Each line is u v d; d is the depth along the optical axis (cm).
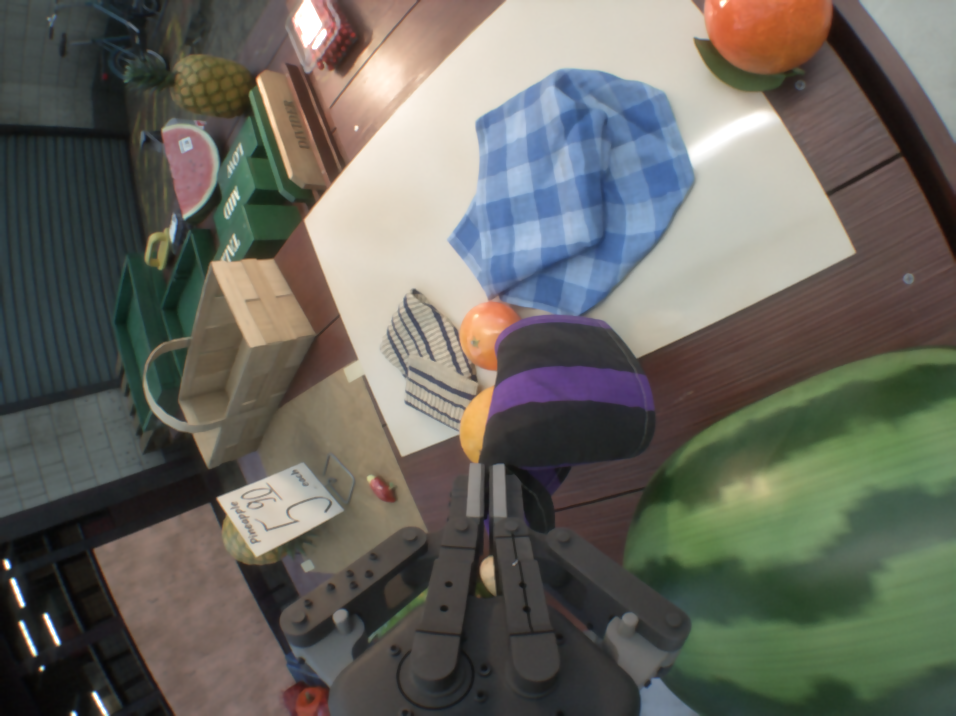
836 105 21.9
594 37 30.0
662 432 33.3
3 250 261.6
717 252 28.5
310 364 59.5
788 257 25.7
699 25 25.5
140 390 141.9
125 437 296.5
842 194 23.0
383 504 55.6
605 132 30.9
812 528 13.5
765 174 25.5
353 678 9.6
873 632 10.6
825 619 11.9
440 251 42.5
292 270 58.4
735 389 29.5
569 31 31.0
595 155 29.3
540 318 30.5
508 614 11.1
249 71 73.3
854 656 10.8
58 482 243.8
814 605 12.4
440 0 44.0
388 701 9.0
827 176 23.3
